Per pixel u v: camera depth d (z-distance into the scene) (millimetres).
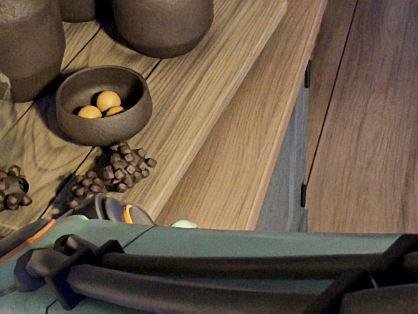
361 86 2015
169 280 156
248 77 1135
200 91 1042
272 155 1020
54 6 982
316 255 141
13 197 866
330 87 2018
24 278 209
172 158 952
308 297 122
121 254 188
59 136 991
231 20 1158
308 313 115
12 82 1003
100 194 305
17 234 243
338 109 1955
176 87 1050
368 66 2073
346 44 2148
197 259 163
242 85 1122
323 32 2194
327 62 2095
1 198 871
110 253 192
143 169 898
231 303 135
